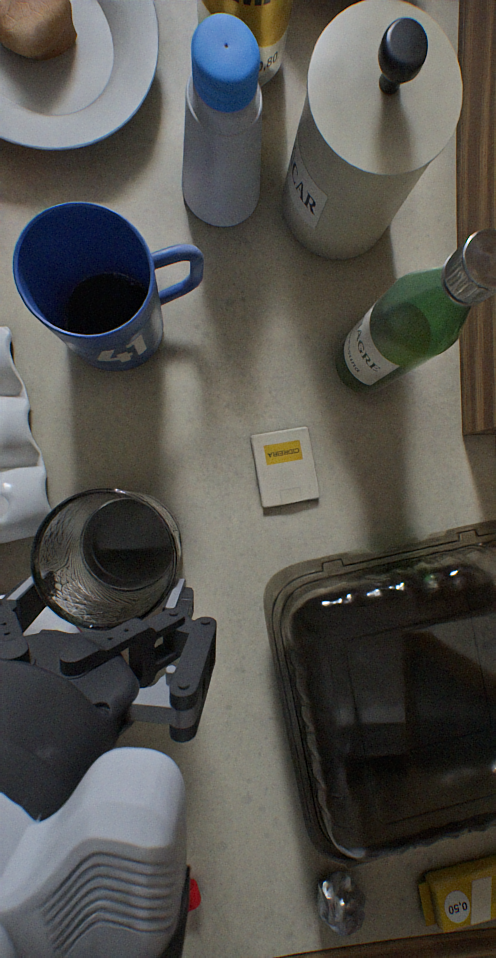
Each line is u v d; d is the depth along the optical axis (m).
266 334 0.366
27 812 0.127
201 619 0.235
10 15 0.317
